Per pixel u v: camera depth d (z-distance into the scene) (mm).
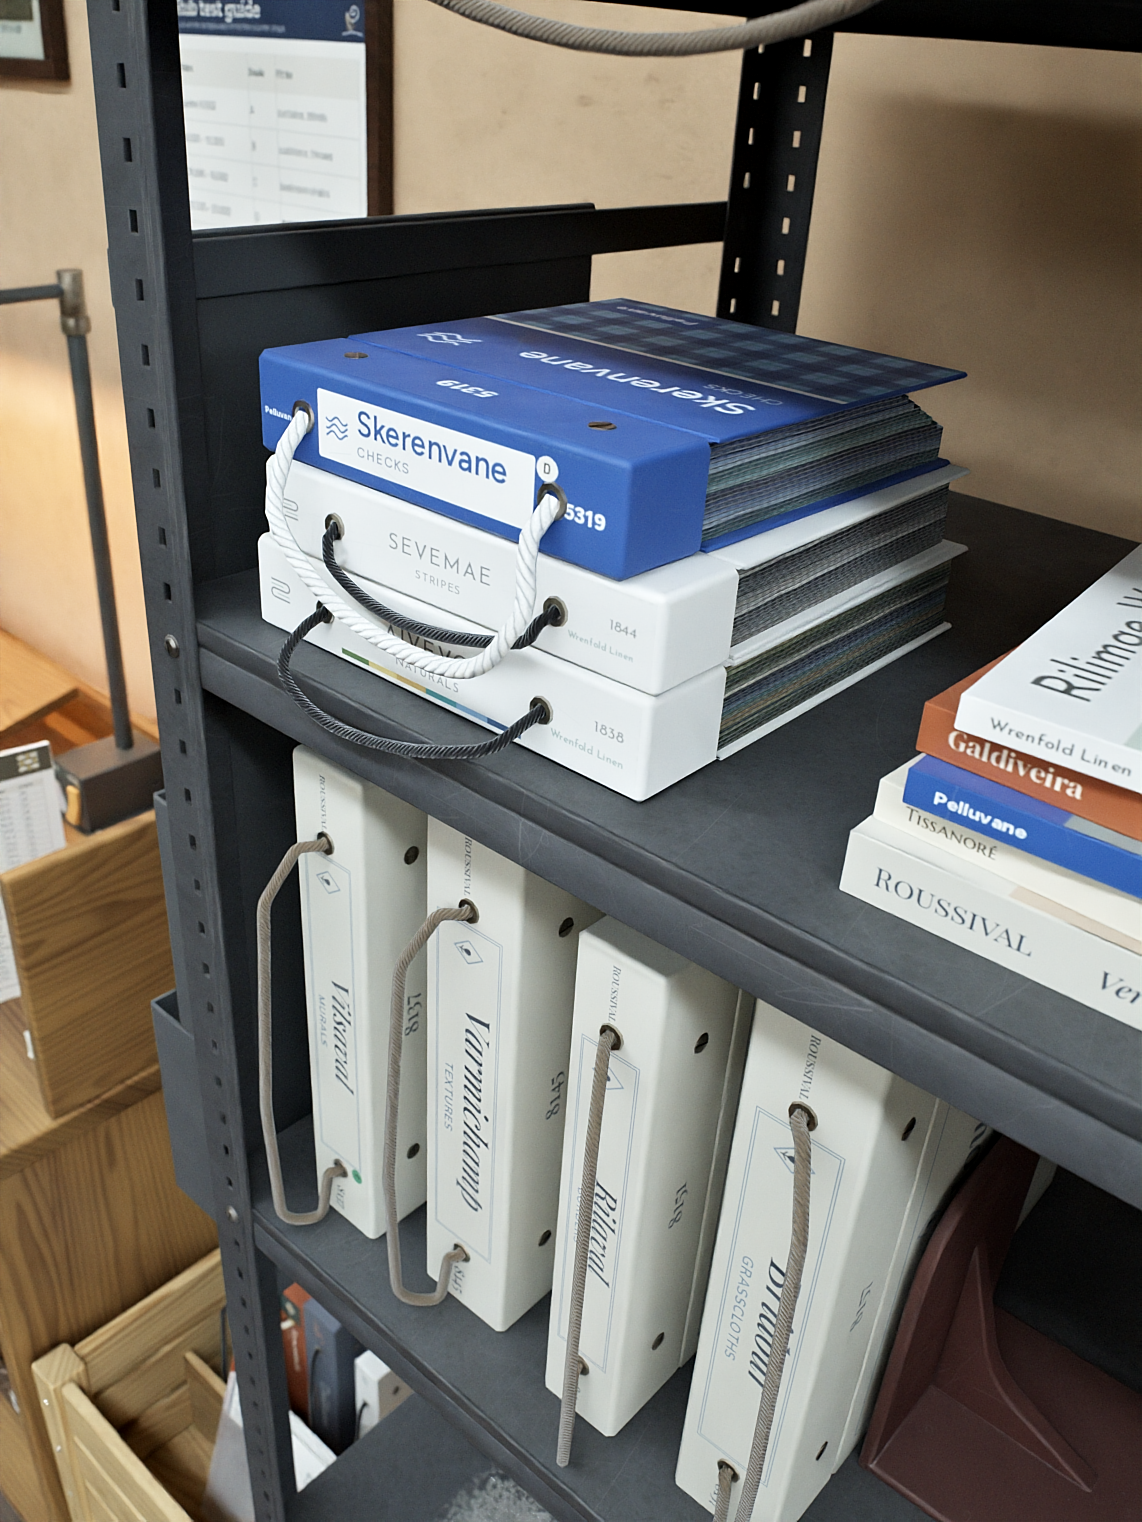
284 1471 922
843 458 489
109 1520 1287
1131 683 366
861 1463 606
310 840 607
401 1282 663
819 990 382
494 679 462
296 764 592
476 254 647
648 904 419
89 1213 1257
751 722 480
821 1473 580
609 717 430
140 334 500
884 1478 599
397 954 628
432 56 1044
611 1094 518
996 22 671
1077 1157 340
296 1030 769
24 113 1473
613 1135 527
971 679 388
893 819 391
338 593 507
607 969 493
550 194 1013
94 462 1445
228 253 542
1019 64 751
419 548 465
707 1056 527
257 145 1205
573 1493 589
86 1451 1255
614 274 998
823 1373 507
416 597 478
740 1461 552
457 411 431
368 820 576
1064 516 827
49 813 1263
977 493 861
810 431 465
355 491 479
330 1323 1261
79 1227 1253
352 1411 1335
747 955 397
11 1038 1272
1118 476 795
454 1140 623
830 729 494
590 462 396
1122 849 338
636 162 950
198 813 600
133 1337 1313
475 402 438
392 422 453
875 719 504
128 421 527
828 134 844
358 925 604
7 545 1878
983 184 789
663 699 423
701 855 412
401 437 452
